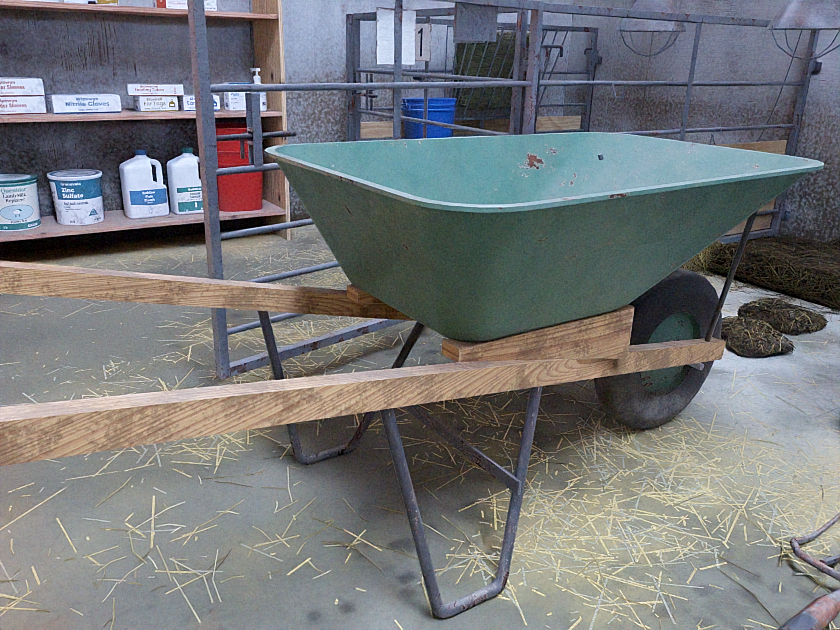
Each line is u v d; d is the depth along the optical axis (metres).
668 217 1.075
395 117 1.835
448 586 1.156
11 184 2.619
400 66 1.802
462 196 1.476
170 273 2.702
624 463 1.520
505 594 1.142
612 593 1.151
